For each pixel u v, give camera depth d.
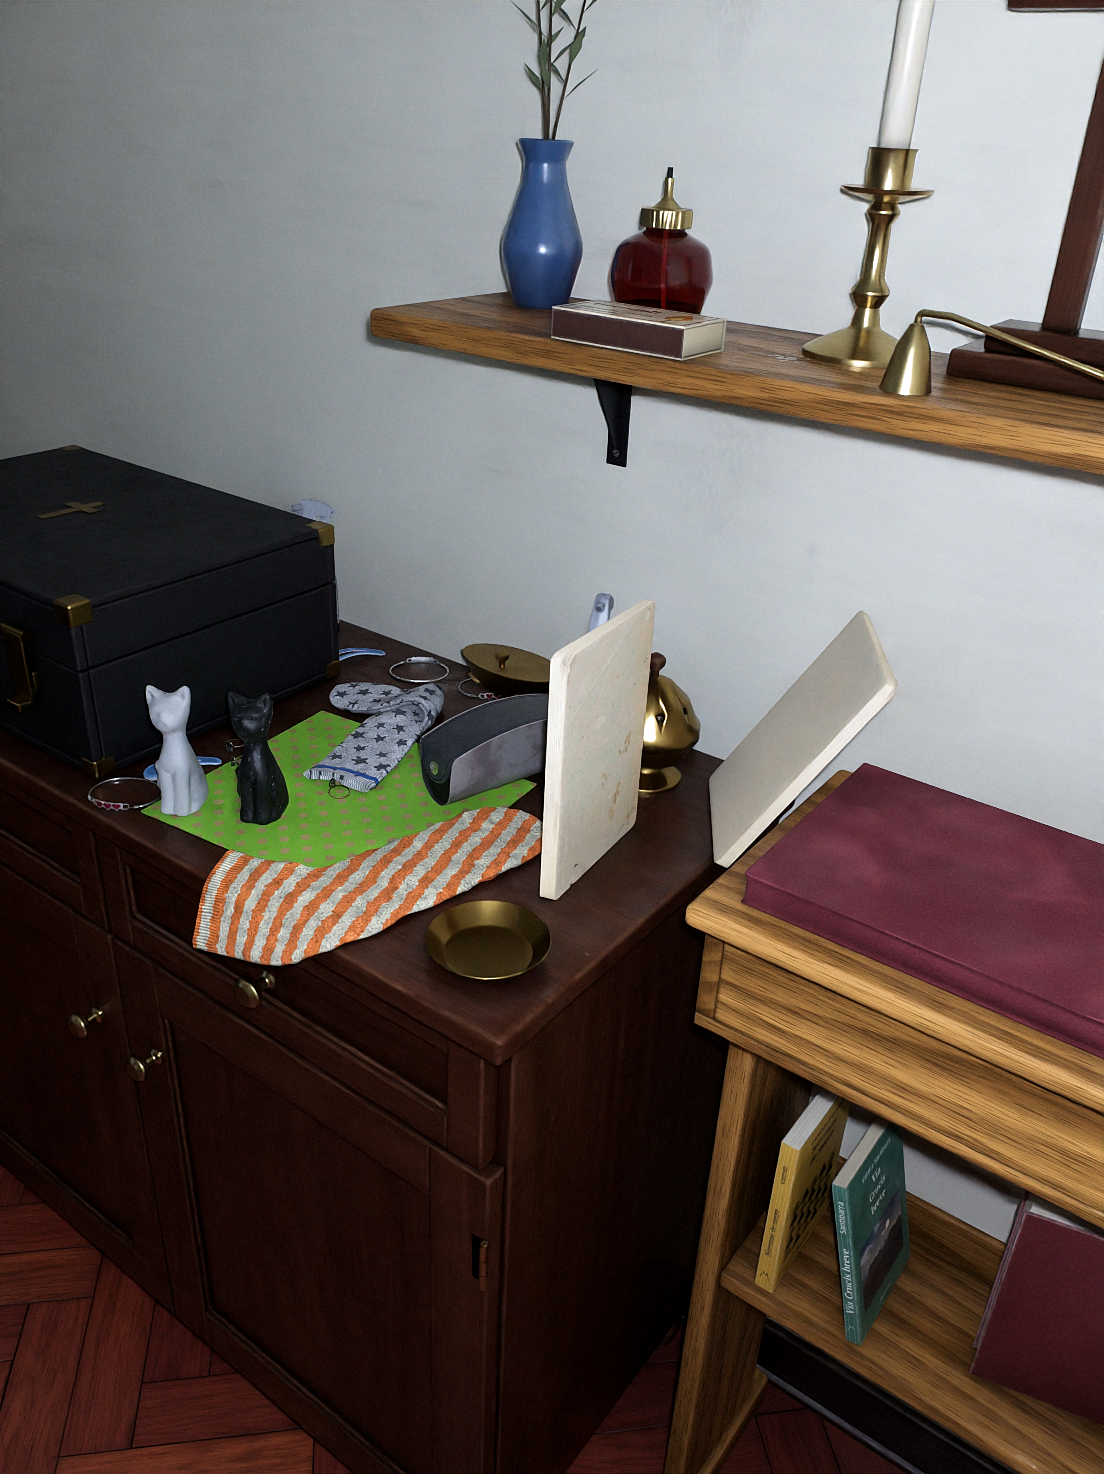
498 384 1.145
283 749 1.111
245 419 1.385
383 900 0.895
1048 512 0.882
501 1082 0.846
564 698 0.835
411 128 1.098
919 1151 1.178
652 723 1.034
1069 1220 0.900
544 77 0.905
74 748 1.044
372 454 1.282
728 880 0.852
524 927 0.878
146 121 1.304
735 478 1.028
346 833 0.989
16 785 1.074
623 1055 0.991
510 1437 1.062
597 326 0.832
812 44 0.862
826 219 0.901
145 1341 1.434
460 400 1.181
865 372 0.795
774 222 0.926
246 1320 1.261
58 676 1.015
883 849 0.850
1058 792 0.956
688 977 1.058
